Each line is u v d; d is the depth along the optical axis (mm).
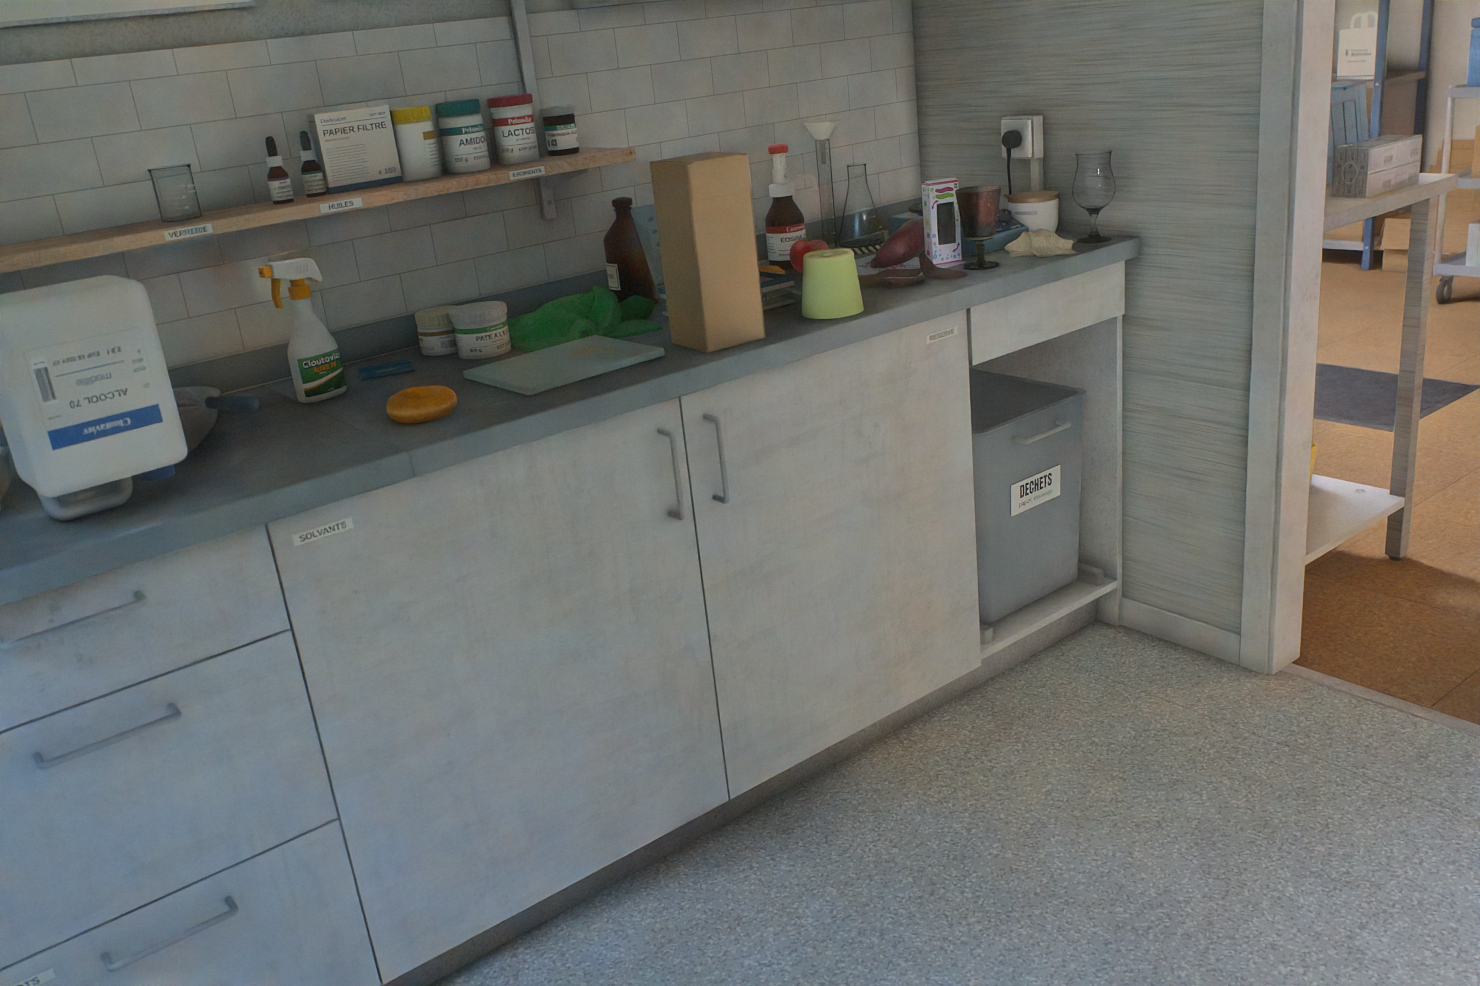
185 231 1902
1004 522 2688
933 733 2612
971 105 2874
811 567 2283
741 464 2131
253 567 1659
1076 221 2742
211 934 1733
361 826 1838
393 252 2297
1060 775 2425
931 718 2668
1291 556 2623
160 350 1575
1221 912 2024
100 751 1590
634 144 2554
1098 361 2781
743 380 2095
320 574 1718
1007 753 2514
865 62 2875
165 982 1707
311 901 1815
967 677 2747
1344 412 4172
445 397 1856
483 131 2224
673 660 2132
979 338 2426
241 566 1649
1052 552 2819
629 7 2481
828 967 2002
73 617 1536
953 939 2032
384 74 2217
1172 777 2380
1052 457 2736
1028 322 2504
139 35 1982
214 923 1690
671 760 2177
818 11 2764
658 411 2003
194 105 2041
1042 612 2808
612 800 2116
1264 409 2507
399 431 1826
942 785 2435
